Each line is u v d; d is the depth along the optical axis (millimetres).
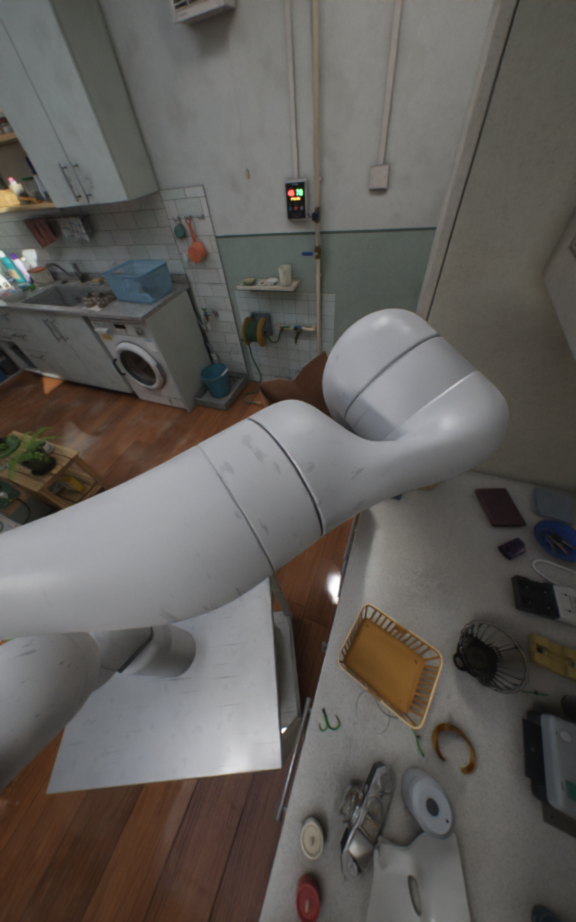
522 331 574
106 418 2710
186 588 98
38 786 1164
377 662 616
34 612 92
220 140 1536
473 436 124
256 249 1880
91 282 2577
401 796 496
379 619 669
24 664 219
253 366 2661
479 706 556
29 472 1721
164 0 1254
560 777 446
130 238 2160
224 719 582
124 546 94
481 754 516
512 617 641
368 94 1230
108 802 1111
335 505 118
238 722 577
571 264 404
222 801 1077
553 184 424
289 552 115
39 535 97
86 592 92
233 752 550
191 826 1047
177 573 96
